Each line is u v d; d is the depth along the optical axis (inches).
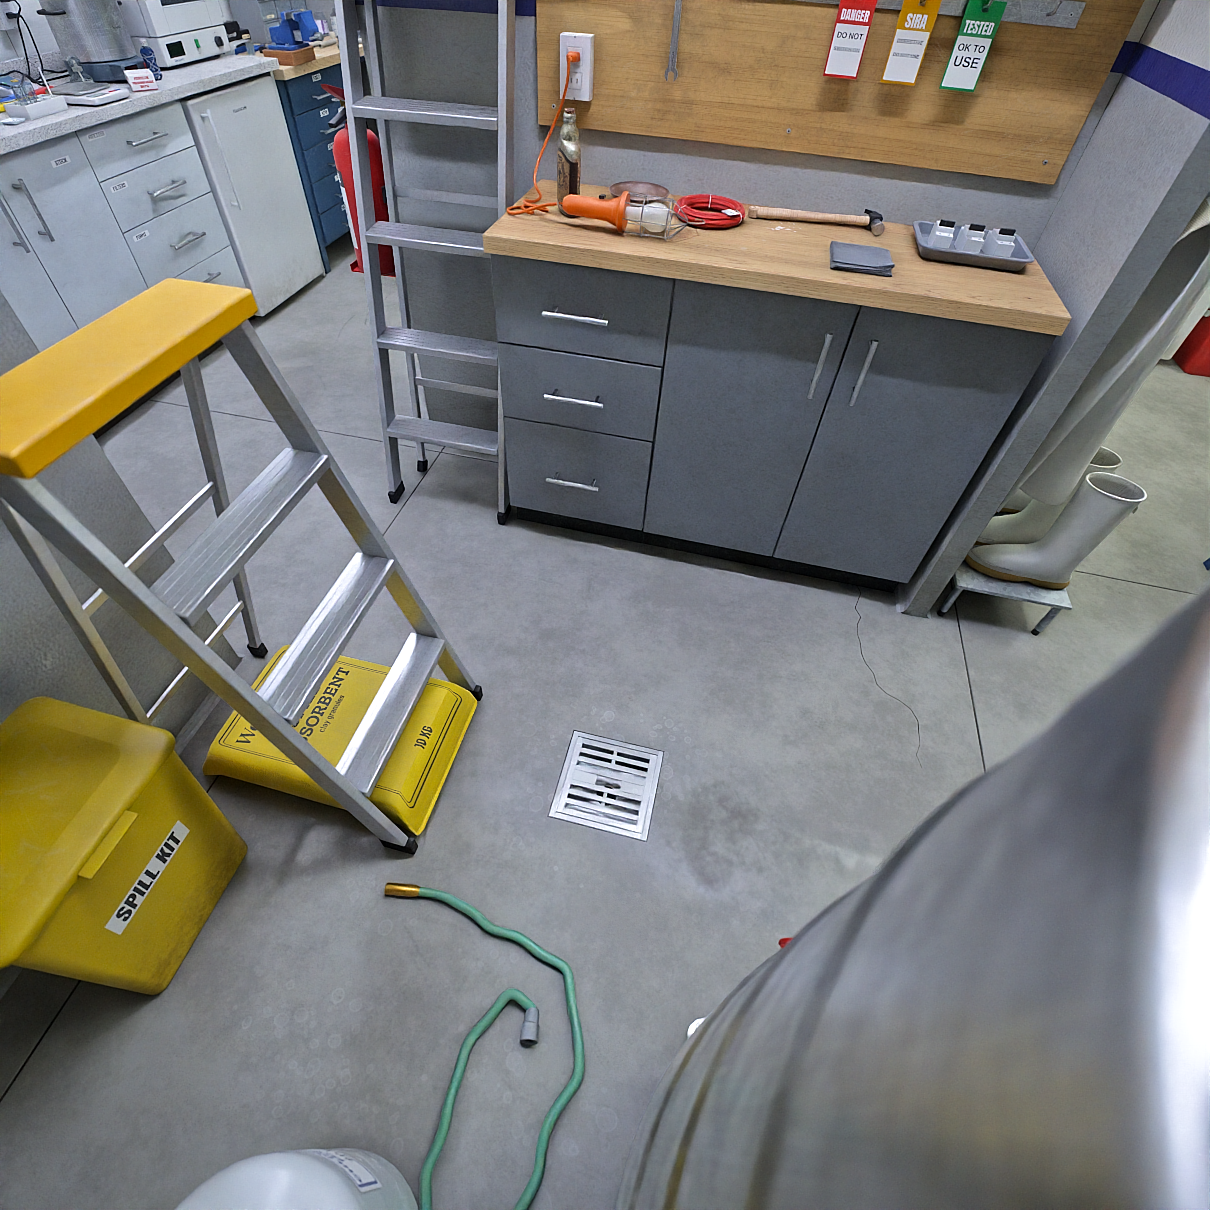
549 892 50.92
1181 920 4.56
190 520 78.31
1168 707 6.13
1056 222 54.13
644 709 62.67
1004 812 8.76
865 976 10.23
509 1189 38.91
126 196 82.51
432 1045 43.79
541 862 52.47
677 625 69.97
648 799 56.59
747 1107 13.14
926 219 57.96
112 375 28.73
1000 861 7.70
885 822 55.80
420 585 72.49
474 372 82.20
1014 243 54.33
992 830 8.74
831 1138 8.37
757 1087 13.15
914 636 70.18
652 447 65.32
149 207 86.10
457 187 65.94
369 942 47.96
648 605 71.76
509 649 66.94
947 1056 6.46
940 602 73.77
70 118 72.53
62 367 29.07
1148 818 5.33
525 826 54.44
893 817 56.13
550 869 52.12
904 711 63.59
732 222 54.93
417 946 47.92
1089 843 5.95
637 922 49.66
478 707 62.11
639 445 65.22
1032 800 8.00
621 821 58.04
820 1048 10.48
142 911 40.72
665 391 59.99
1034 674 67.27
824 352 51.96
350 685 57.27
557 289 55.25
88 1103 40.68
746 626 70.25
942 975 7.47
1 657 40.67
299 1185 28.21
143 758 38.31
